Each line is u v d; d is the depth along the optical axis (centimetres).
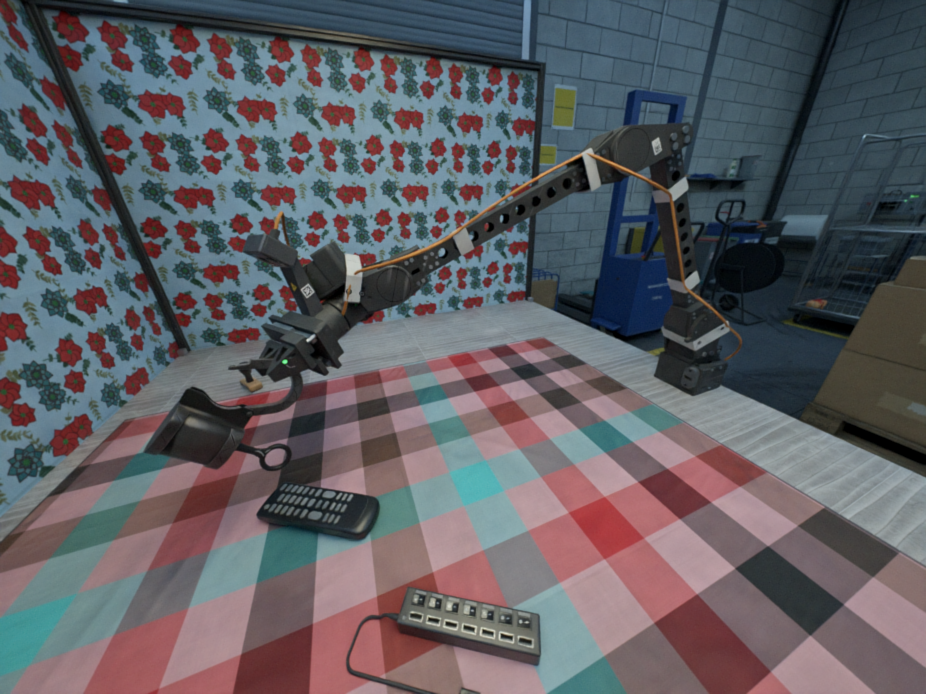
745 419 56.4
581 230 391.5
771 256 280.4
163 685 26.2
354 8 229.8
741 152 443.8
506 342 92.9
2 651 28.4
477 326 106.4
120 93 70.0
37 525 40.7
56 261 57.8
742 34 369.2
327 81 82.8
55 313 55.8
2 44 54.2
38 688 26.1
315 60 80.3
